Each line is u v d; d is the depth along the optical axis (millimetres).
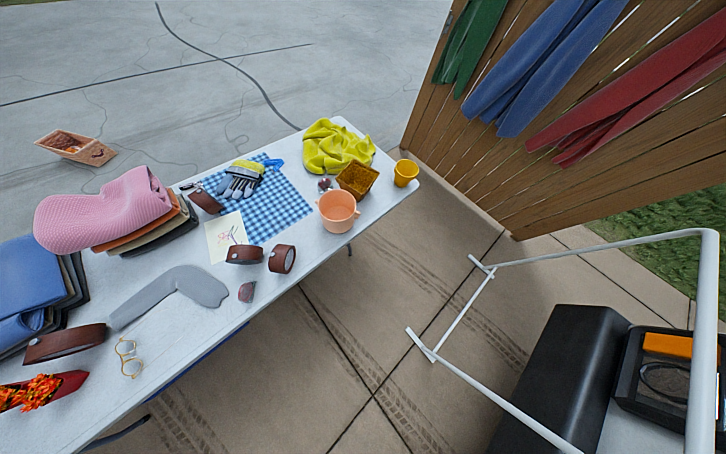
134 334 524
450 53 1129
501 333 1269
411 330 1208
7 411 435
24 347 481
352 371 1096
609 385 638
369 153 933
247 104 2191
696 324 416
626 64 746
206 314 562
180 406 962
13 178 1473
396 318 1253
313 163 845
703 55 591
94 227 483
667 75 638
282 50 2909
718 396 468
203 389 1000
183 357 510
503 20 929
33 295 475
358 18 3893
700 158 742
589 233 1752
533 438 618
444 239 1576
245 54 2741
